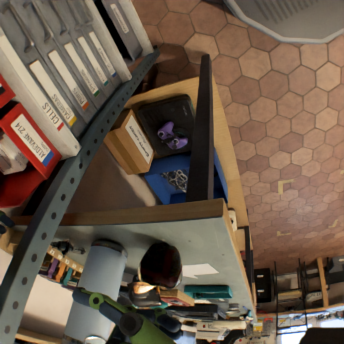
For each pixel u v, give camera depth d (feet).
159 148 3.638
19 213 1.871
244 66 3.046
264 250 7.678
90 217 1.256
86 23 1.510
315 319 7.285
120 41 2.679
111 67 1.857
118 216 1.172
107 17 2.437
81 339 0.854
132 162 3.425
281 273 9.623
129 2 2.278
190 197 1.163
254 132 3.939
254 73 3.098
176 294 2.057
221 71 3.181
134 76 2.147
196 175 1.263
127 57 2.840
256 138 4.032
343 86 2.830
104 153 3.461
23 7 0.905
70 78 1.334
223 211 0.945
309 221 5.886
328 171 4.294
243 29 2.615
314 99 3.167
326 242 6.796
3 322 0.589
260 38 2.659
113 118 1.689
